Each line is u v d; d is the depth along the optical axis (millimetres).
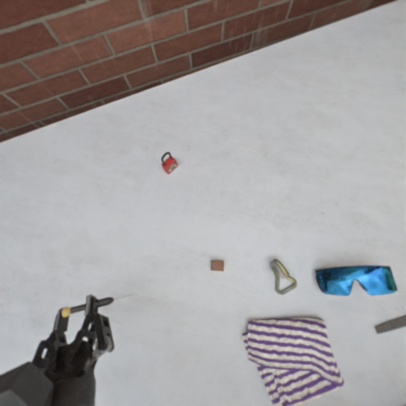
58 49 618
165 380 476
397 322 481
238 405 459
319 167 581
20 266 549
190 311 507
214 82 661
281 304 503
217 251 538
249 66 670
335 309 497
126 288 525
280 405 456
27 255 555
